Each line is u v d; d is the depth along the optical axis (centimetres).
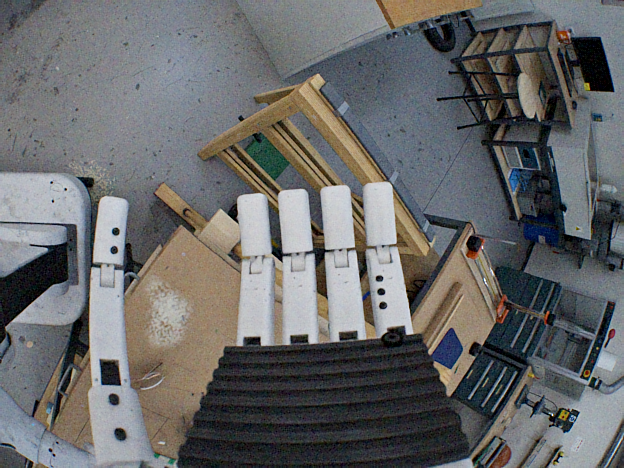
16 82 79.0
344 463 6.0
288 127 95.5
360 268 169.5
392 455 6.0
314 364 10.1
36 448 27.9
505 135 237.5
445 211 228.4
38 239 65.4
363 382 8.7
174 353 59.5
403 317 12.8
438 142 211.4
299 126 155.5
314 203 168.6
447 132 215.3
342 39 98.6
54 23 80.5
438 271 109.4
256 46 134.8
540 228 300.9
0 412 25.8
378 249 14.9
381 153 87.6
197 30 118.7
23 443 26.5
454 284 113.0
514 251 317.3
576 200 197.3
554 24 138.8
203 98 128.8
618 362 180.4
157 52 112.5
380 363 9.5
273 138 95.2
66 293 82.1
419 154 202.9
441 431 6.5
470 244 107.9
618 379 162.5
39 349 105.0
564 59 149.0
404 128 191.9
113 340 9.8
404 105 188.7
